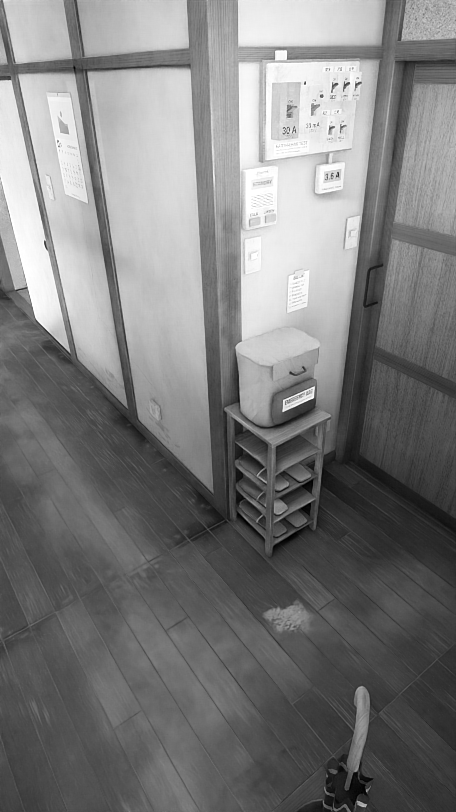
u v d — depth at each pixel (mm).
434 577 2042
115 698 1681
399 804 1415
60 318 3574
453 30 1500
